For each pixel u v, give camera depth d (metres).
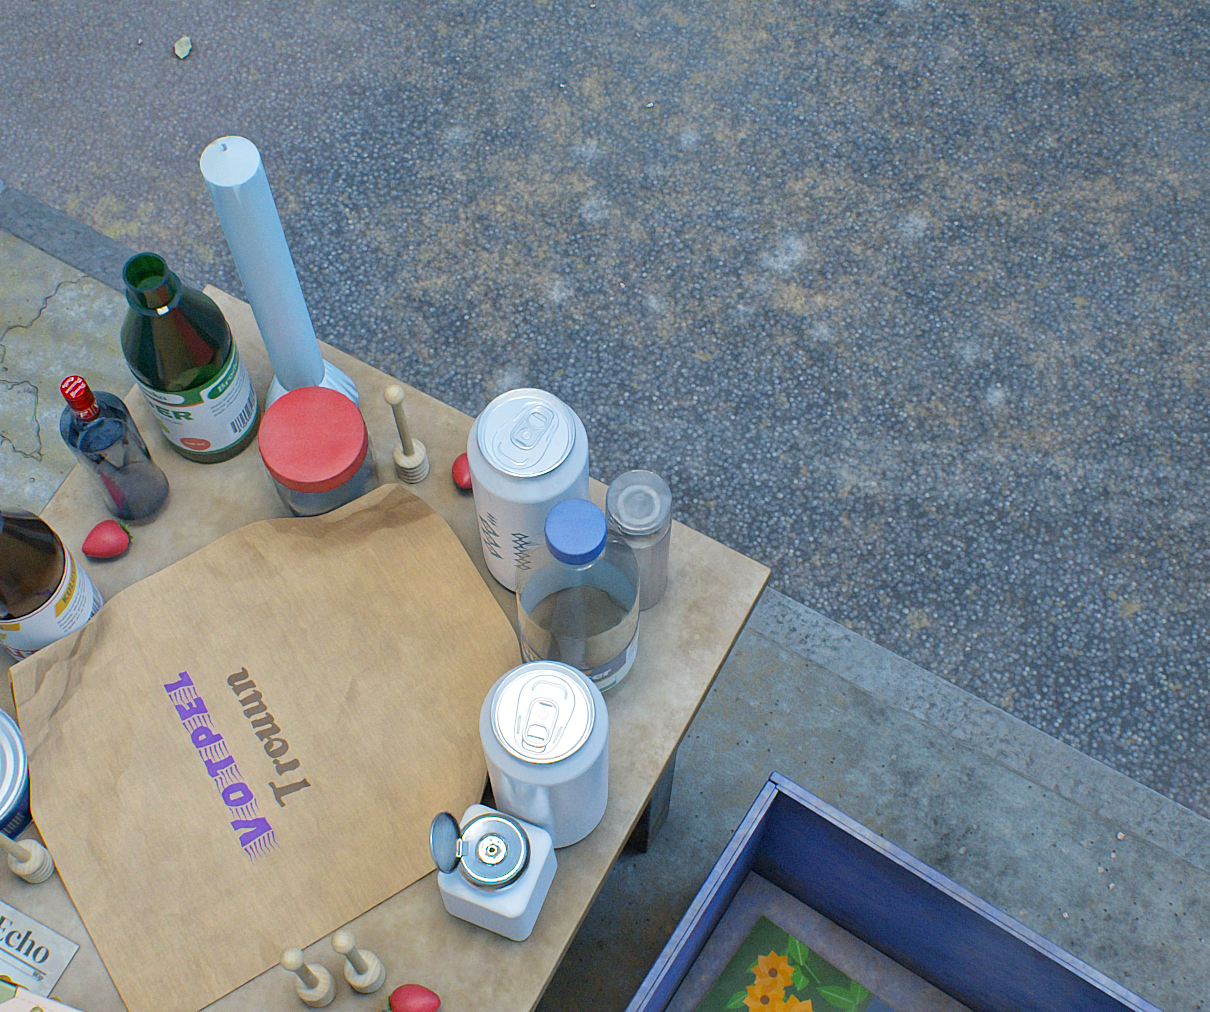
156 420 1.164
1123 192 1.960
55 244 1.929
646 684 1.095
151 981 1.025
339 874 1.048
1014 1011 1.536
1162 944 1.644
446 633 1.107
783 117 1.997
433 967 1.029
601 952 1.641
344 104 2.004
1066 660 1.751
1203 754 1.715
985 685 1.741
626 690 1.094
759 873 1.661
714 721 1.726
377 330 1.892
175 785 1.069
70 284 1.913
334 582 1.119
